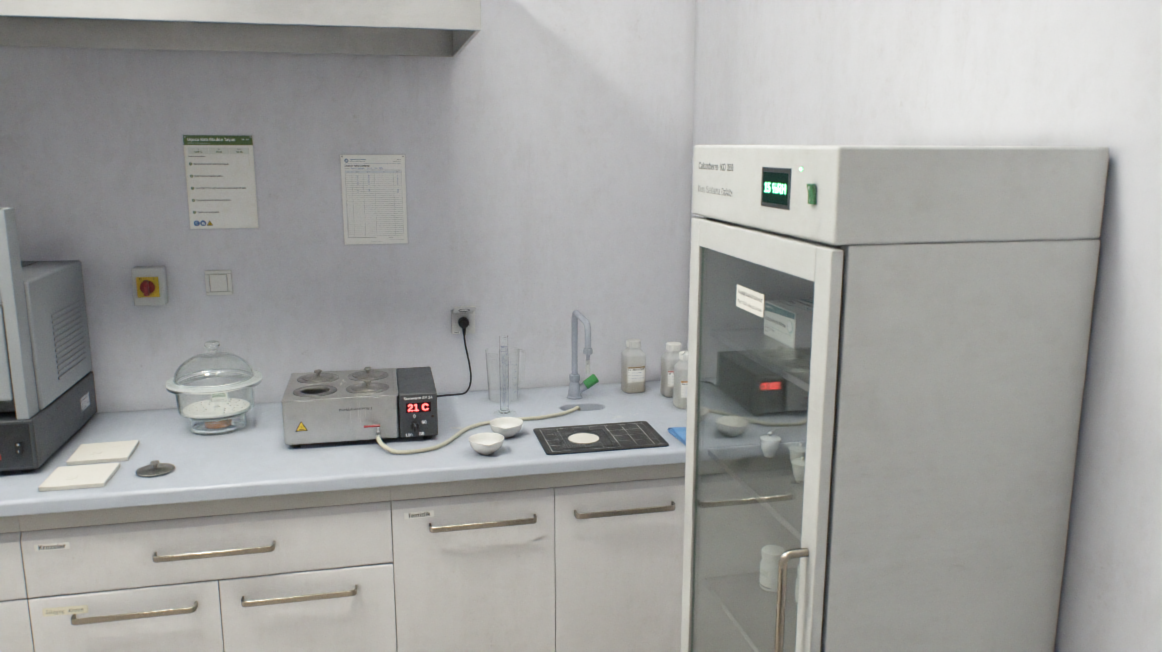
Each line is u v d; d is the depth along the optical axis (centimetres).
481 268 308.2
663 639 269.2
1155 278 129.5
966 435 138.8
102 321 284.1
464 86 295.5
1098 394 140.7
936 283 132.6
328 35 282.1
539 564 255.4
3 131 268.0
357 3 216.7
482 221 305.2
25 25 263.1
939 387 136.1
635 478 258.0
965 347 135.8
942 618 144.4
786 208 141.6
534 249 311.1
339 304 299.7
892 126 193.7
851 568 138.7
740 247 160.3
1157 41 127.5
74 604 228.4
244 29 276.4
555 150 306.2
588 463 249.2
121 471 236.9
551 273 314.0
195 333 291.1
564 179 308.8
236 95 280.5
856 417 133.8
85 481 226.6
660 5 305.0
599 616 262.9
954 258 132.5
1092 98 139.5
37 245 275.9
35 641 228.0
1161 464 129.8
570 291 316.8
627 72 306.8
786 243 142.1
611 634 264.9
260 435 266.5
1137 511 134.3
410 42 288.0
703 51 302.4
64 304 258.2
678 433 264.7
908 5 186.2
